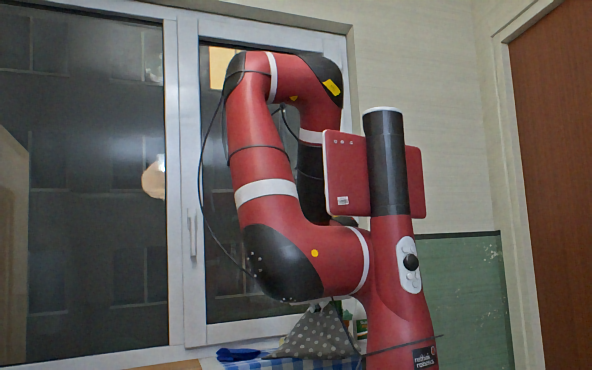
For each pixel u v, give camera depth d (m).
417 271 0.916
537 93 1.818
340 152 0.900
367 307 0.921
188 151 1.557
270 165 0.856
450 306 1.857
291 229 0.822
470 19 2.128
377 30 1.893
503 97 1.941
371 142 0.935
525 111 1.881
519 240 1.867
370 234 0.942
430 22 2.022
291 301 0.831
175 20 1.622
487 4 2.030
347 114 1.866
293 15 1.747
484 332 1.912
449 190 1.937
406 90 1.914
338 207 0.879
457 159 1.979
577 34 1.635
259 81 0.921
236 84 0.902
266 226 0.811
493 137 1.981
